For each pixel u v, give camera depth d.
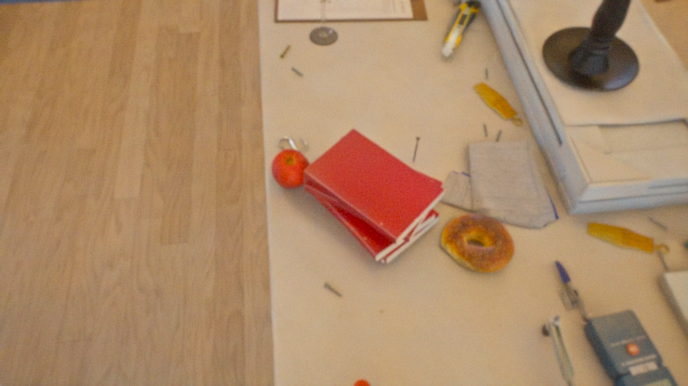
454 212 0.885
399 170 0.830
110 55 2.196
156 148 1.928
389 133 0.979
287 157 0.872
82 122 1.990
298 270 0.821
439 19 1.164
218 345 1.530
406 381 0.730
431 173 0.930
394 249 0.807
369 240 0.795
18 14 2.328
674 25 1.137
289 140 0.966
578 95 0.920
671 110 0.905
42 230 1.730
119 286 1.626
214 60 2.191
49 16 2.325
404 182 0.817
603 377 0.739
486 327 0.775
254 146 1.941
